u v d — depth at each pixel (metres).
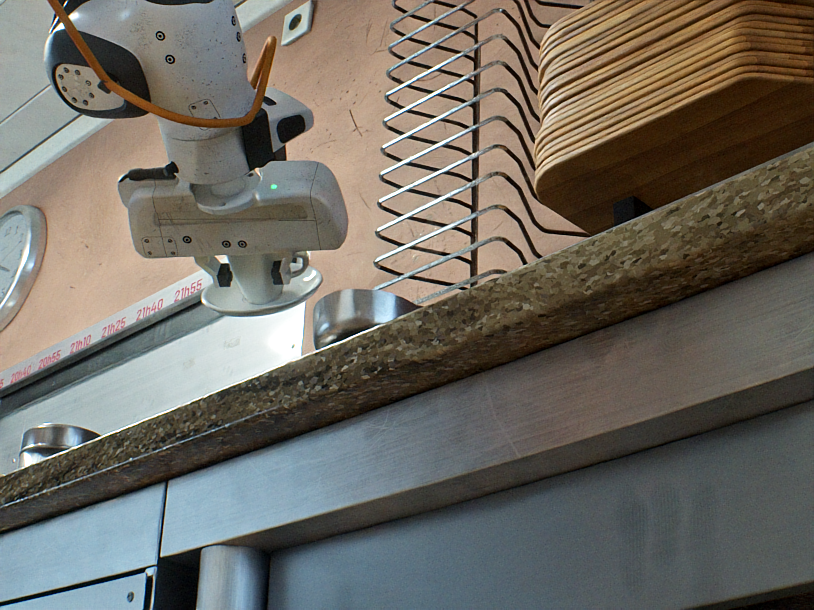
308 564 0.675
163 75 0.967
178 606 0.718
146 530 0.738
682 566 0.525
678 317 0.549
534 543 0.582
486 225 1.890
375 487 0.624
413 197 2.036
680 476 0.547
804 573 0.488
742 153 1.261
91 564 0.762
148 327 2.387
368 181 2.136
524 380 0.591
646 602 0.529
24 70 2.839
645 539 0.544
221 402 0.692
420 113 1.743
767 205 0.507
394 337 0.620
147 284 2.485
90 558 0.766
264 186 1.070
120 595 0.720
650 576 0.533
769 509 0.511
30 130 3.047
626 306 0.559
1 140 3.079
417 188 2.039
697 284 0.543
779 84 1.164
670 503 0.544
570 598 0.555
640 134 1.228
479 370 0.614
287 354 2.070
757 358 0.513
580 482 0.581
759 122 1.216
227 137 1.010
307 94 2.393
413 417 0.629
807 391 0.515
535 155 1.335
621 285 0.543
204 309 2.280
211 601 0.673
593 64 1.298
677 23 1.246
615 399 0.551
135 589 0.713
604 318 0.569
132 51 0.967
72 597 0.754
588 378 0.566
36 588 0.794
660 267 0.531
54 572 0.787
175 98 0.979
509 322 0.574
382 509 0.635
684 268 0.531
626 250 0.546
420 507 0.632
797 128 1.226
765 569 0.500
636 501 0.556
